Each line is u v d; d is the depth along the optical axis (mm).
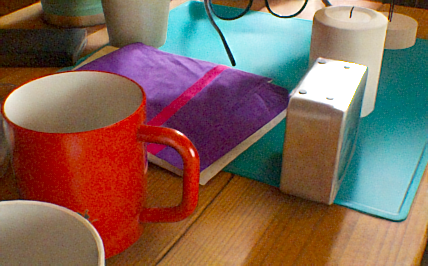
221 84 525
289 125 362
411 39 635
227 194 405
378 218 382
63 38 616
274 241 362
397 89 547
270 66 593
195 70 552
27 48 593
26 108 351
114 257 349
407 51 629
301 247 357
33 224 250
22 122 350
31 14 736
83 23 689
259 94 520
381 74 576
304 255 351
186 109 483
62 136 295
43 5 697
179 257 349
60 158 301
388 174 424
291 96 362
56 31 635
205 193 406
